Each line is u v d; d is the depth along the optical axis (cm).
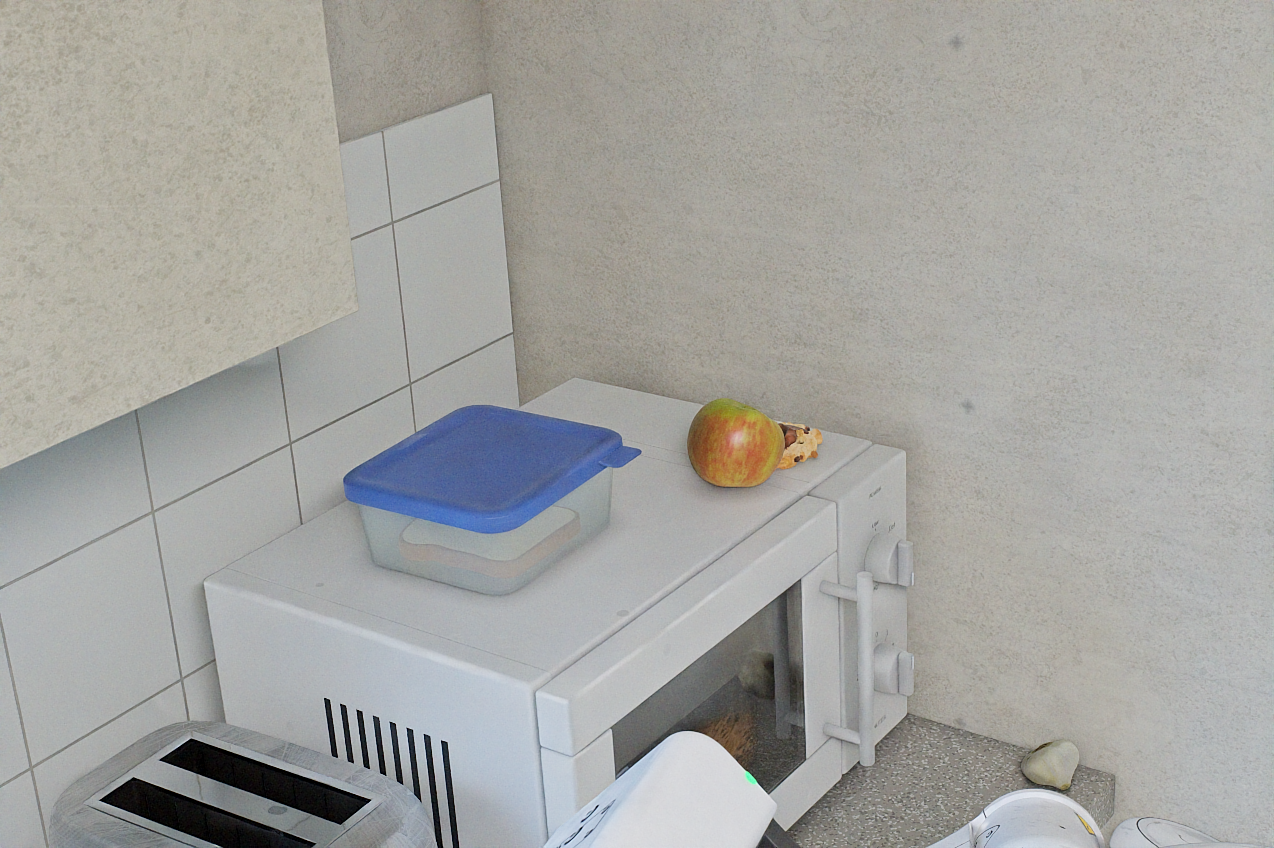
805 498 151.6
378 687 136.3
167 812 133.6
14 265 99.5
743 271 165.9
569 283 178.0
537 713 127.5
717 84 160.8
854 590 149.4
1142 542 152.4
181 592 155.0
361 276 165.4
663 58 163.1
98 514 146.5
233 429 156.4
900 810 158.4
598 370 179.7
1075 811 108.4
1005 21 143.8
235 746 137.1
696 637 137.0
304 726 143.1
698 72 161.5
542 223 177.4
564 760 127.5
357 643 136.0
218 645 145.9
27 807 146.1
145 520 150.5
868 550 156.2
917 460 162.2
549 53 170.0
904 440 162.3
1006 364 154.0
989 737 168.0
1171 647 154.2
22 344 100.9
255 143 111.6
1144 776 160.0
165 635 154.4
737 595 140.7
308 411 163.1
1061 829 104.2
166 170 106.6
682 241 168.7
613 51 165.9
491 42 173.4
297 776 133.5
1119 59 139.6
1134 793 161.2
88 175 102.3
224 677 146.9
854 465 156.8
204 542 156.0
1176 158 139.7
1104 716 160.3
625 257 173.1
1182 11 135.7
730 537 145.6
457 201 173.8
